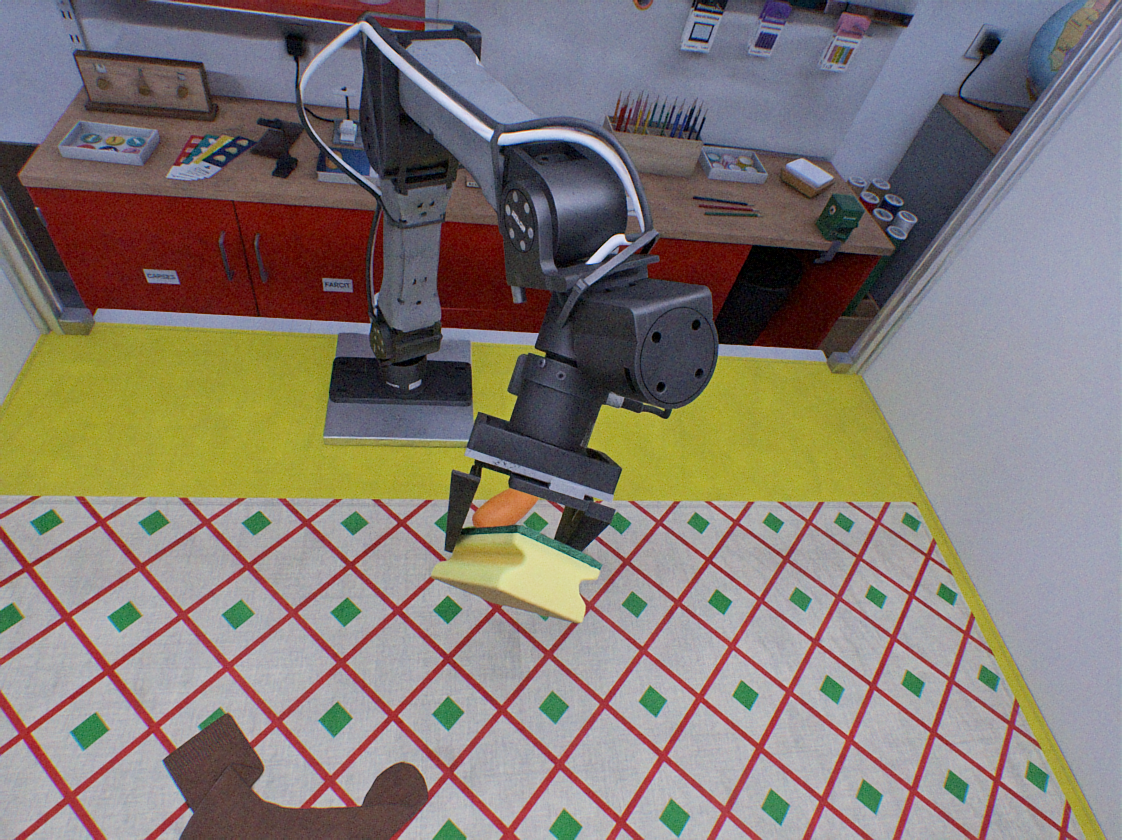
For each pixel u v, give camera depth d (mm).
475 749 619
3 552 655
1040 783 693
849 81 1733
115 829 530
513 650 686
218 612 657
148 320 889
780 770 656
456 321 1690
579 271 364
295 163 1411
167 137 1412
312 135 568
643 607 744
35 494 701
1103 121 697
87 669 602
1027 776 696
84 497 708
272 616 664
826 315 1922
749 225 1608
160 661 618
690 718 674
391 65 486
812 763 666
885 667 750
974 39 1695
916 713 720
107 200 1322
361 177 617
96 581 654
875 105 1817
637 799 616
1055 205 751
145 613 643
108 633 625
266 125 1289
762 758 660
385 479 793
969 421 865
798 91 1739
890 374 1017
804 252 2033
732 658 724
